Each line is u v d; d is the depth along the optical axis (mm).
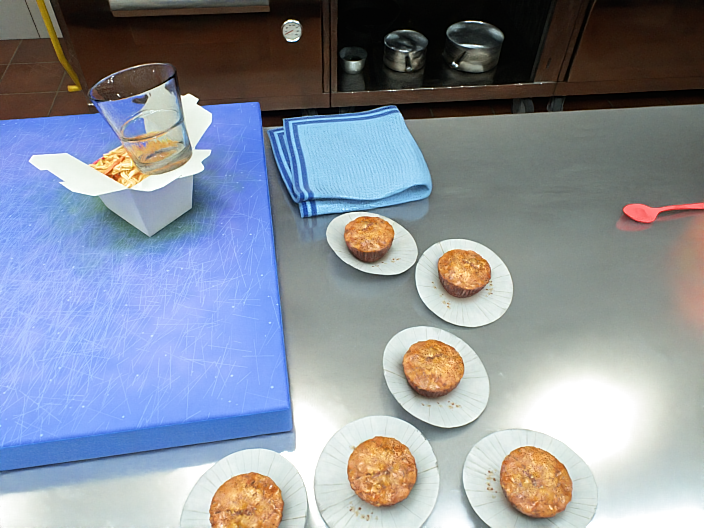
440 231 766
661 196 821
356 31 2359
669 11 1964
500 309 679
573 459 552
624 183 838
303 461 557
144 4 1702
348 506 528
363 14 2462
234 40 1864
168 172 603
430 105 2423
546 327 667
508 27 2417
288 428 570
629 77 2144
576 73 2105
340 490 538
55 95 2421
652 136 915
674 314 682
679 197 820
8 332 589
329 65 1991
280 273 713
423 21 2438
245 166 770
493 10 2517
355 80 2125
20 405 536
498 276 705
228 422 541
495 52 2137
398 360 616
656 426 588
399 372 609
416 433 553
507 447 568
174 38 1837
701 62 2131
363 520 517
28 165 763
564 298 695
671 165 867
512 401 603
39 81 2489
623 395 610
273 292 630
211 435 555
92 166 645
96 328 594
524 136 908
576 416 593
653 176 850
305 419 586
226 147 796
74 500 529
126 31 1802
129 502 529
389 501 502
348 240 706
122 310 610
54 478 542
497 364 633
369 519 518
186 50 1871
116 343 583
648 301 695
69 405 537
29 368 562
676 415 596
